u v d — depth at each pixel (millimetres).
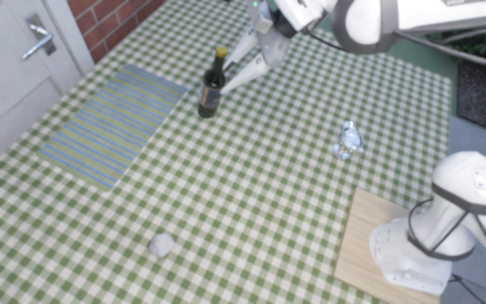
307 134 959
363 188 878
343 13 379
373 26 366
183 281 687
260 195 827
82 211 744
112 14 1161
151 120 913
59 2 903
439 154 982
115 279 672
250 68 569
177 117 933
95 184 784
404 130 1020
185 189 809
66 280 658
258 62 552
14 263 662
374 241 756
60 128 862
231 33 1182
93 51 1151
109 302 646
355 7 366
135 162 834
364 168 916
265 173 865
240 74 593
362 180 892
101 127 879
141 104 941
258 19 470
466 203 469
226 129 931
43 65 964
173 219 762
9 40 820
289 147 924
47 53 952
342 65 1161
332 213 824
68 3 949
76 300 640
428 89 1149
